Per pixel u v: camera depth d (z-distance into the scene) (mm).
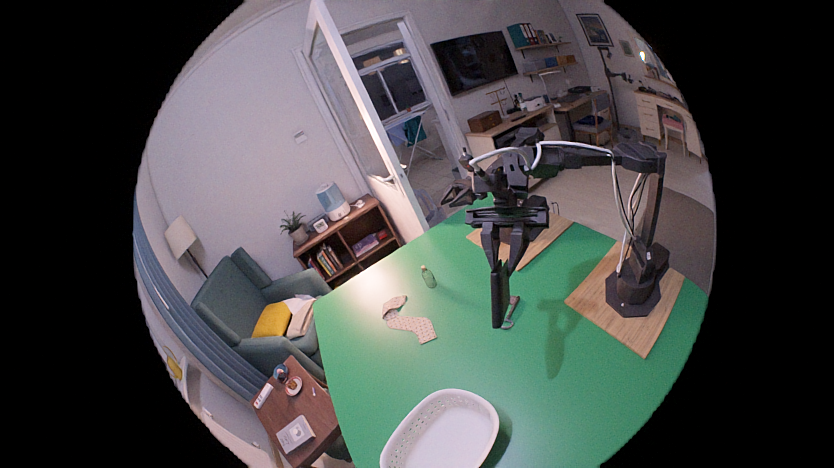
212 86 1266
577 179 2483
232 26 975
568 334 618
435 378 680
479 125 2201
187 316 926
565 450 352
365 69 3983
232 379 994
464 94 2309
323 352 914
